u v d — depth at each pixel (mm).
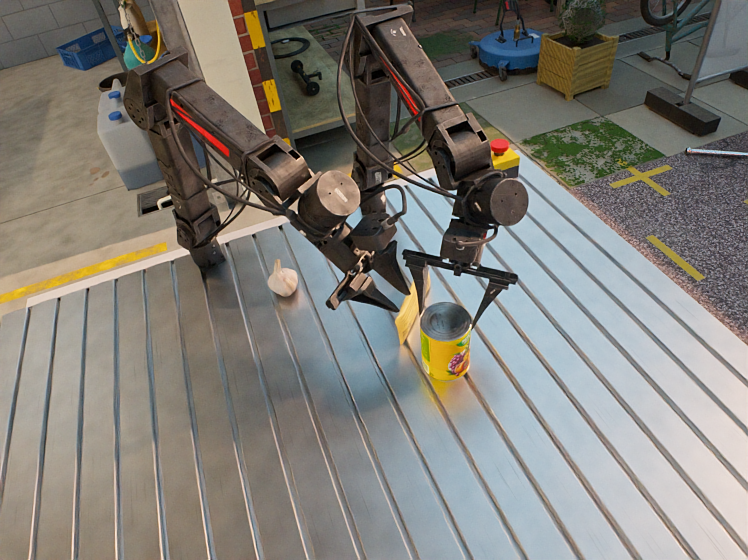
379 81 828
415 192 1141
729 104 2870
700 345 776
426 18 4400
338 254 701
